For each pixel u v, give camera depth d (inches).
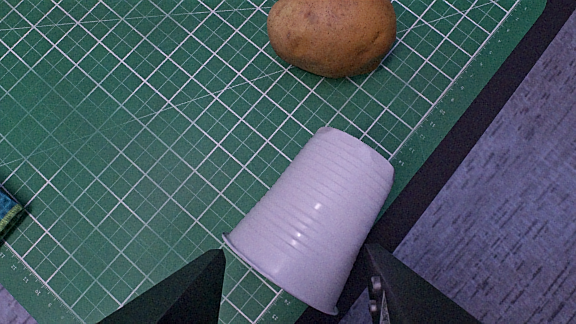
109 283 11.17
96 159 11.86
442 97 12.18
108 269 11.24
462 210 11.62
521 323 11.00
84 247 11.36
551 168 11.85
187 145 11.93
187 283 5.90
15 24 12.73
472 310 11.08
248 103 12.17
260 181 11.71
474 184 11.76
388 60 12.42
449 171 11.83
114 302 11.07
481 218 11.57
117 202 11.61
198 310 6.17
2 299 11.18
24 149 11.92
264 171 11.77
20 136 12.00
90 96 12.24
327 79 12.31
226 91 12.25
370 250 7.31
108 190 11.68
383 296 5.74
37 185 11.71
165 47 12.54
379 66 12.39
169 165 11.81
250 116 12.09
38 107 12.18
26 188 11.70
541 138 12.03
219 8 12.79
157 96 12.23
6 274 11.22
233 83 12.30
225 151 11.89
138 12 12.78
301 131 11.99
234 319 10.97
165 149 11.91
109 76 12.36
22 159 11.87
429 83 12.27
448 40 12.55
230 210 11.55
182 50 12.52
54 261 11.29
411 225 11.54
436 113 12.09
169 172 11.77
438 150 11.96
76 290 11.13
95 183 11.72
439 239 11.46
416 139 11.93
